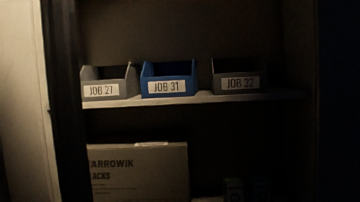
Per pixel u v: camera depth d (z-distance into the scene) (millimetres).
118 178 827
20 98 758
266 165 1059
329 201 719
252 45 1008
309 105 749
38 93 762
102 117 1092
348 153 699
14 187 796
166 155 811
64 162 441
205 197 1029
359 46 663
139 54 1048
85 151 462
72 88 442
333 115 690
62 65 422
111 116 1088
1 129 776
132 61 1054
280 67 1009
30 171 784
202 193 1065
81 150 455
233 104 1041
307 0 713
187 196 823
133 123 1084
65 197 457
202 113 1055
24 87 753
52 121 445
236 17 1001
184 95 784
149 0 1020
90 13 1045
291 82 904
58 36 415
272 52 1005
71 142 439
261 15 992
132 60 1053
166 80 785
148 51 1044
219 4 1000
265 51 1007
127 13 1033
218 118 1053
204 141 1068
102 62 1064
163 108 1066
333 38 667
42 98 776
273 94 734
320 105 690
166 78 784
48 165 792
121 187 830
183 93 783
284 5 924
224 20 1006
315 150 723
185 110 1060
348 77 675
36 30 755
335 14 659
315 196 728
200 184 1091
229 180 887
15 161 784
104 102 777
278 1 980
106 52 1058
